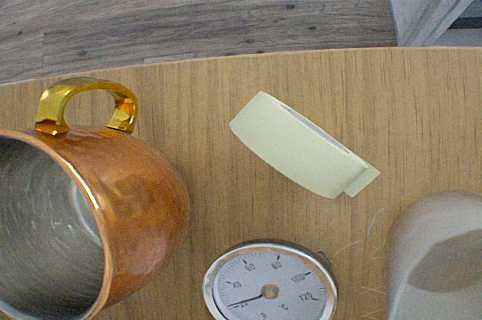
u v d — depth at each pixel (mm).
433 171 174
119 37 1087
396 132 177
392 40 906
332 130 184
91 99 216
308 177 137
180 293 213
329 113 184
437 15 450
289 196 193
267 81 190
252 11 985
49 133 135
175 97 203
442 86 170
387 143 179
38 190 204
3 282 155
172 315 216
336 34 939
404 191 179
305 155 134
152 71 205
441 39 742
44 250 195
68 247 207
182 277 212
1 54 1214
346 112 182
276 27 974
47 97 135
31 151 185
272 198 195
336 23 936
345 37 934
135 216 136
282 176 192
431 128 173
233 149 197
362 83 179
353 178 147
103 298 121
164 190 159
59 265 193
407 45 682
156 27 1055
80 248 211
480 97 165
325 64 182
